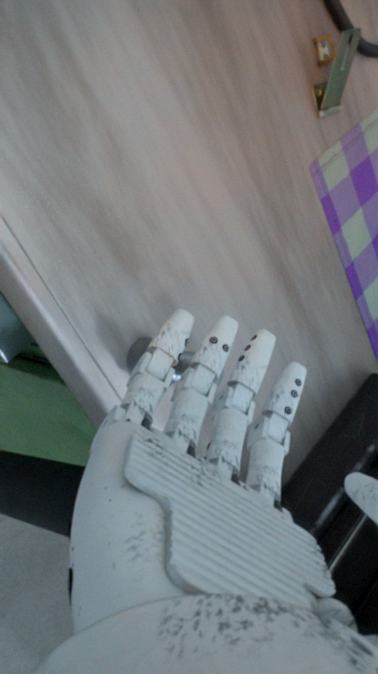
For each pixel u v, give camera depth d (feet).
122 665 0.267
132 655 0.269
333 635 0.281
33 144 0.972
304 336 1.500
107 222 1.081
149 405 0.677
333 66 1.352
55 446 2.285
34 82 0.963
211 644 0.259
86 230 1.054
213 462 0.691
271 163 1.355
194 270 1.233
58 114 0.996
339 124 1.509
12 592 4.113
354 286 1.621
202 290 1.253
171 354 0.748
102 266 1.083
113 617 0.297
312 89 1.421
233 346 1.332
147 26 1.096
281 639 0.263
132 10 1.072
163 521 0.444
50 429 2.134
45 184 0.993
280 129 1.364
